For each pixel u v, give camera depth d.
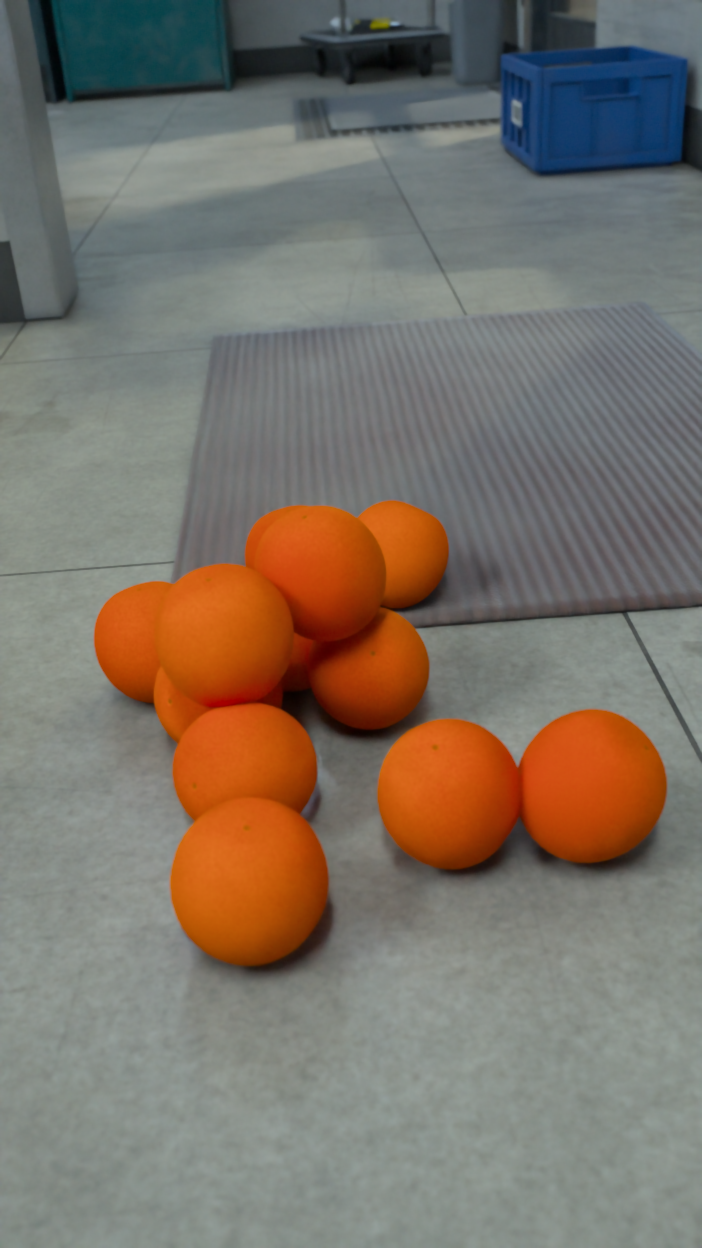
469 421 1.152
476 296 1.588
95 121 3.814
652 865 0.594
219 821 0.528
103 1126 0.480
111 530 0.995
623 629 0.798
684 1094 0.476
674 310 1.468
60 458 1.152
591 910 0.569
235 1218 0.441
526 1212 0.436
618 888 0.581
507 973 0.538
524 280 1.647
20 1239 0.439
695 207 2.010
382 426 1.156
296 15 4.811
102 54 4.344
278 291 1.682
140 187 2.579
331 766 0.684
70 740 0.725
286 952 0.534
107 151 3.143
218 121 3.590
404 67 4.868
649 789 0.561
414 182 2.409
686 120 2.372
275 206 2.272
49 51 4.378
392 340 1.411
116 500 1.051
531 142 2.419
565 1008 0.518
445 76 4.402
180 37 4.328
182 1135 0.474
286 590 0.634
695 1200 0.436
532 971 0.538
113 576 0.919
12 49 1.453
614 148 2.358
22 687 0.783
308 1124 0.475
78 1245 0.436
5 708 0.761
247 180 2.569
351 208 2.204
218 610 0.592
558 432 1.111
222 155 2.936
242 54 4.873
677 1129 0.462
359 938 0.563
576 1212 0.434
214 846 0.518
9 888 0.610
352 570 0.631
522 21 3.926
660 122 2.337
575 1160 0.453
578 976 0.533
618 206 2.059
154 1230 0.439
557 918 0.566
